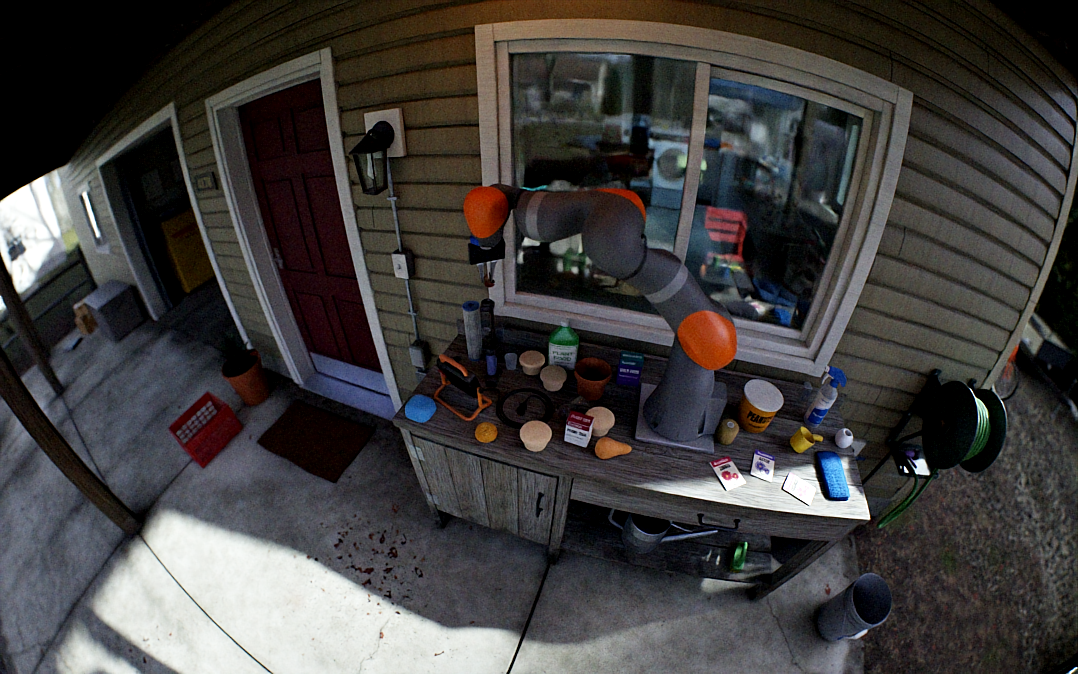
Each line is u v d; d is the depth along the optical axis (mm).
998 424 635
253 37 1163
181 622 1131
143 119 1711
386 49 1103
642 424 1212
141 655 881
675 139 5310
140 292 3458
